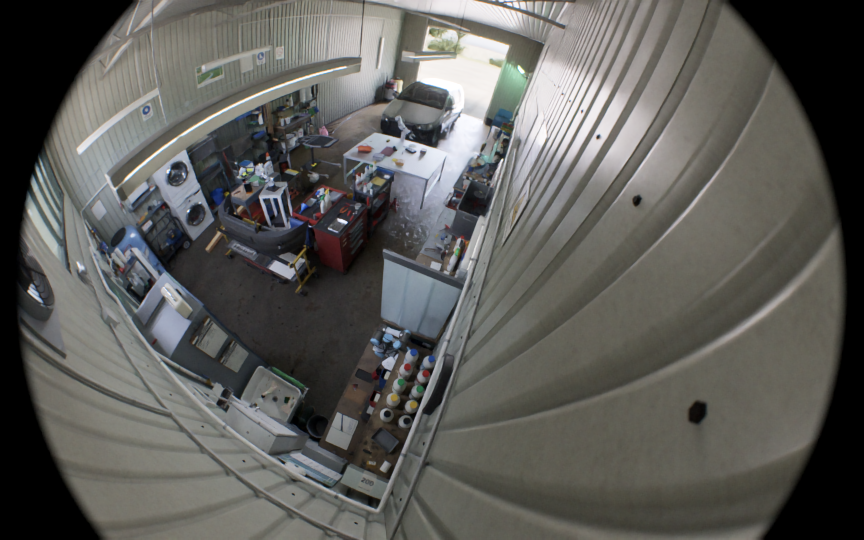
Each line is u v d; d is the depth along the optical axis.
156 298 1.045
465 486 0.335
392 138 4.806
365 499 0.947
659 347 0.137
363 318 3.303
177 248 2.996
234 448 0.671
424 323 2.461
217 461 0.471
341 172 4.972
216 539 0.169
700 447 0.062
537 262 0.488
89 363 0.216
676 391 0.099
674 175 0.145
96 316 0.410
